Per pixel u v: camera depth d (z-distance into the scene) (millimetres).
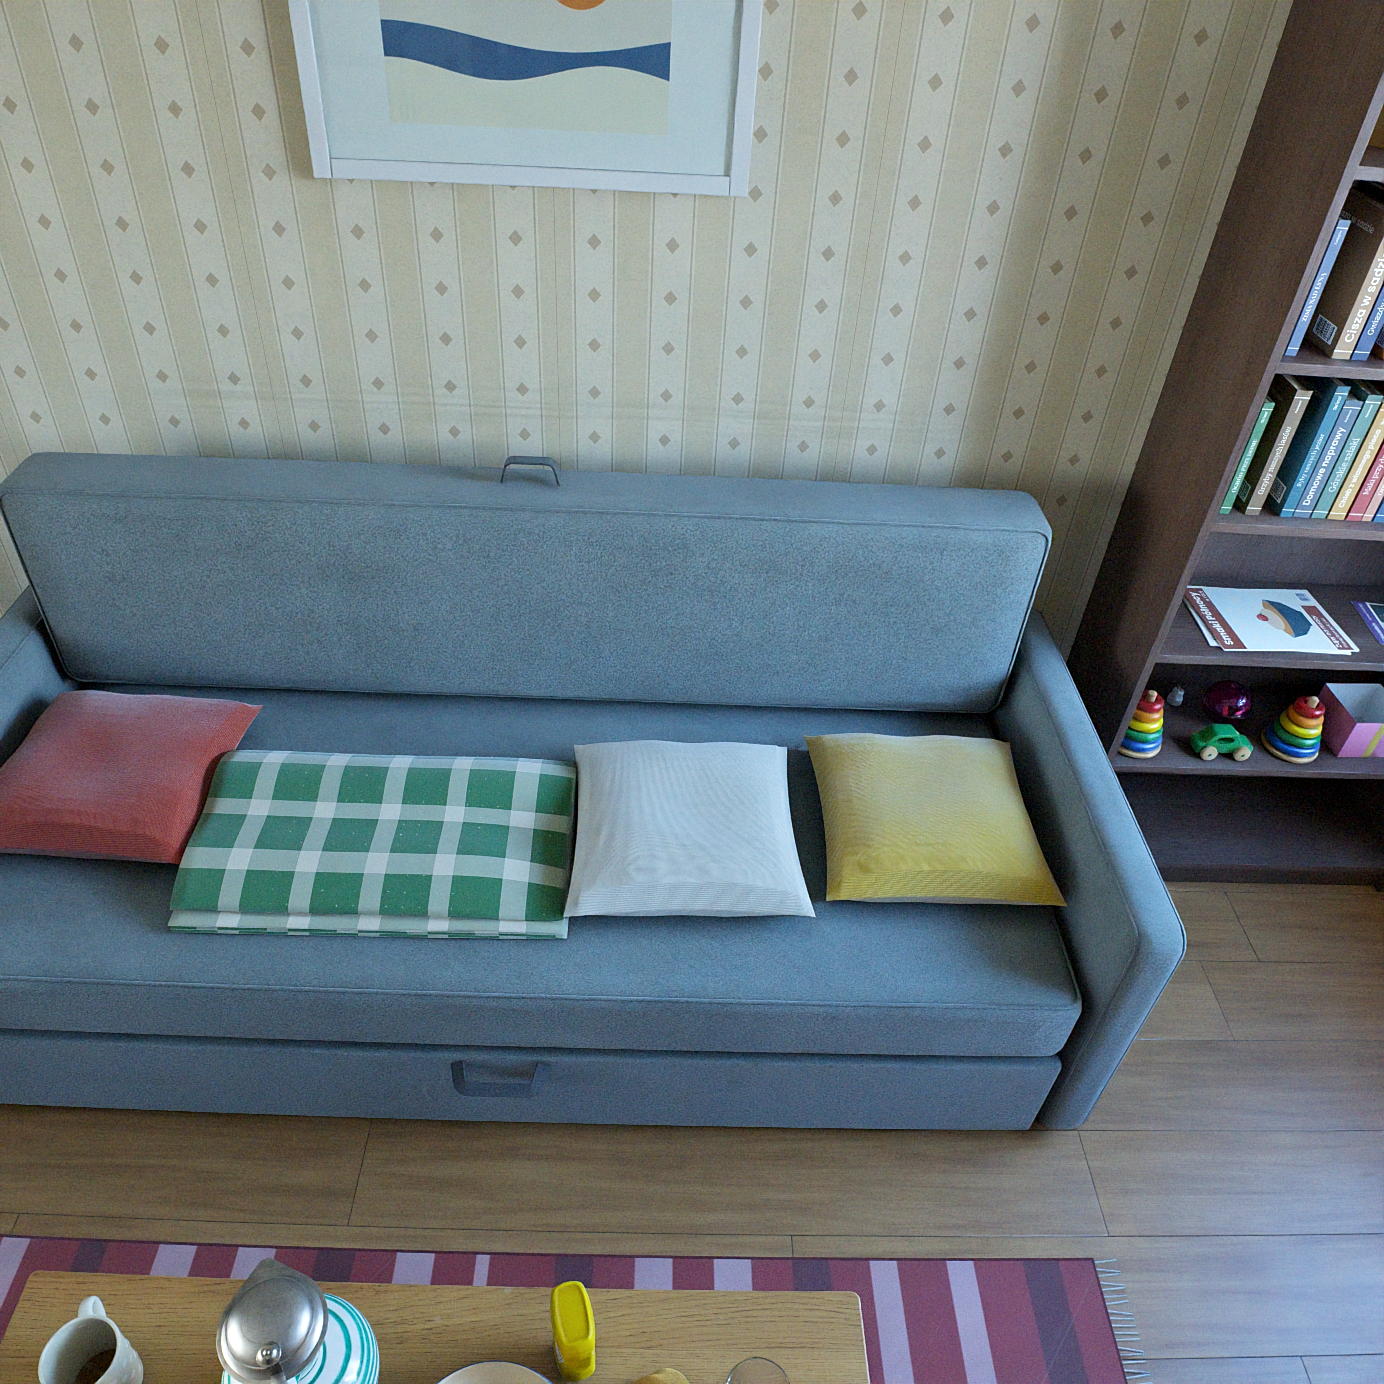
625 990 1609
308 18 1522
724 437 1992
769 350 1883
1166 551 1893
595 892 1644
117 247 1755
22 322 1835
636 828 1702
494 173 1664
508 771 1838
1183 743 2201
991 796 1799
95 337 1855
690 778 1801
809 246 1767
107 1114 1843
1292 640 2004
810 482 1897
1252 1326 1663
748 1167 1836
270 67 1586
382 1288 1234
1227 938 2278
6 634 1922
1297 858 2351
